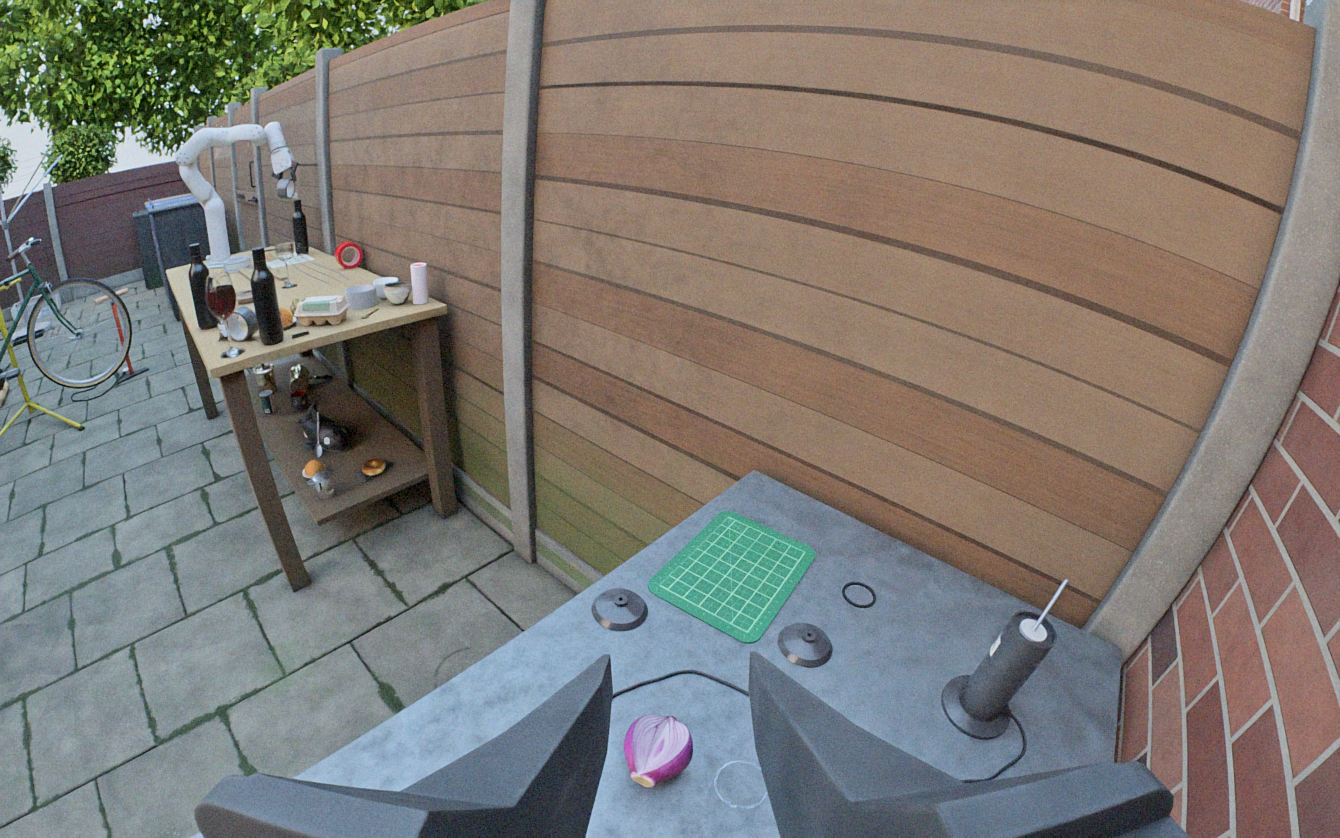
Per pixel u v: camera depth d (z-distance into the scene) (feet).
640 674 2.033
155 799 2.826
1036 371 2.314
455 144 4.632
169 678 3.842
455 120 4.518
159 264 13.831
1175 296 1.756
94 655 3.725
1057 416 2.305
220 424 7.867
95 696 3.364
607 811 1.526
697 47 2.832
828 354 3.051
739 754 1.750
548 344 4.676
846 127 2.502
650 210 3.502
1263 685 1.034
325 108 6.282
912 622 2.357
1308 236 1.191
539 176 4.059
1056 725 1.809
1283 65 1.046
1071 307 2.105
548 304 4.500
